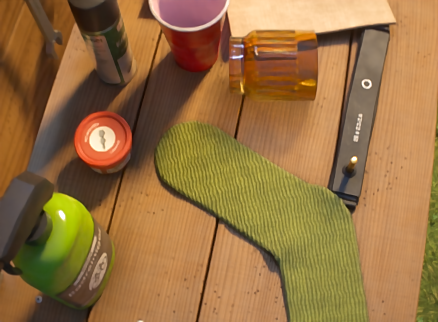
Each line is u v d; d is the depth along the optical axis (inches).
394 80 30.76
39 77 26.65
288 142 29.79
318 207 28.32
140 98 30.84
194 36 27.15
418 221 28.27
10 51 23.26
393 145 29.58
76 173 29.58
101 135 28.45
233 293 27.46
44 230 19.88
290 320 26.79
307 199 28.53
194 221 28.63
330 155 29.50
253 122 30.19
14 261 21.11
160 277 27.79
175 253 28.15
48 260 20.74
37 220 19.64
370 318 26.85
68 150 30.00
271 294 27.39
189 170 29.11
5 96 23.61
